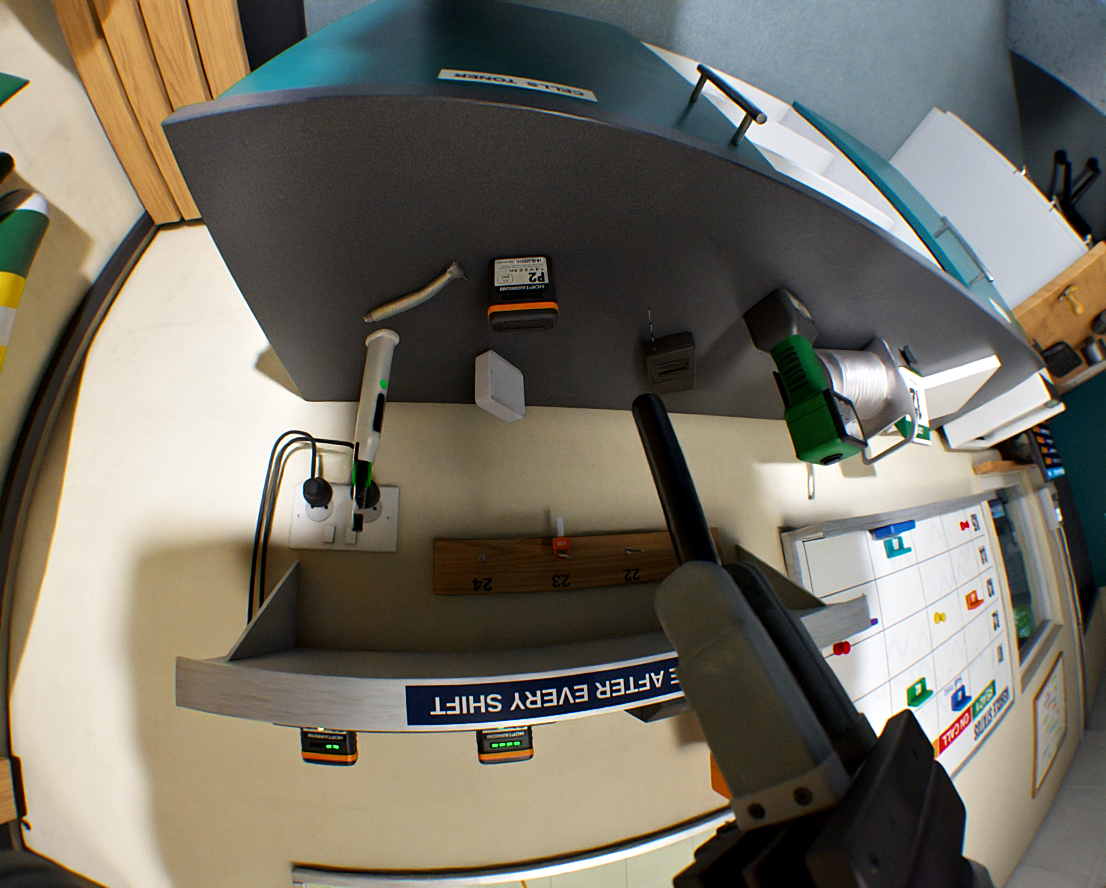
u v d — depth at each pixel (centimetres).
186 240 58.1
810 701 9.0
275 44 49.9
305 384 46.7
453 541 46.6
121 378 44.4
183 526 39.8
